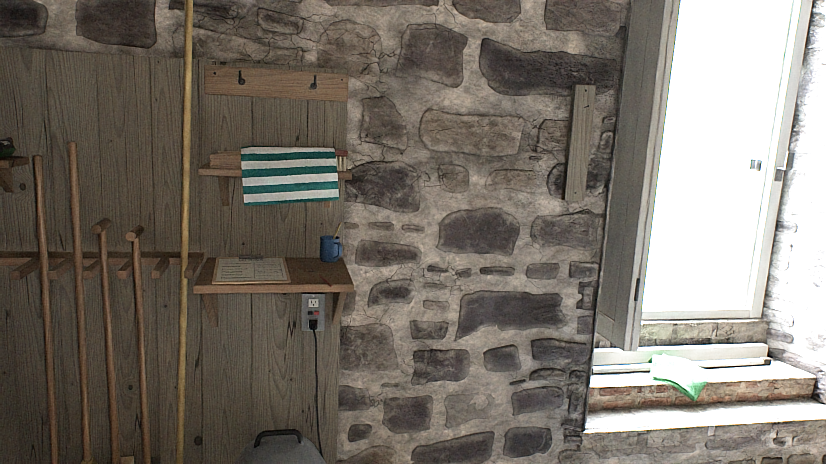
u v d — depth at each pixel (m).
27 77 1.830
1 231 1.894
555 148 2.250
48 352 1.817
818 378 2.899
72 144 1.726
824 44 2.833
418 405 2.331
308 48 2.016
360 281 2.196
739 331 3.105
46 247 1.767
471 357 2.345
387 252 2.186
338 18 2.017
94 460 1.930
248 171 1.815
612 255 2.525
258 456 1.853
